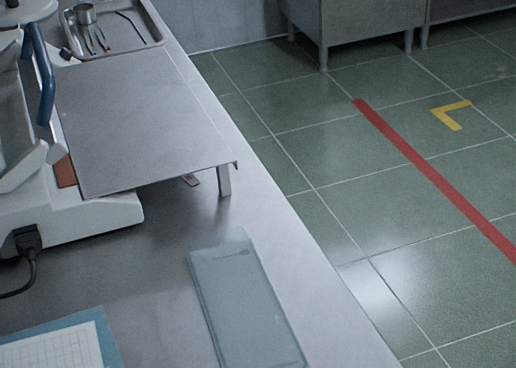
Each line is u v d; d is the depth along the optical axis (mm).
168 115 1097
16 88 1174
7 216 907
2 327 860
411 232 2303
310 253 933
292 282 892
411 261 2194
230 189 1037
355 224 2351
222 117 1224
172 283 903
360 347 803
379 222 2352
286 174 2600
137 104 1130
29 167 914
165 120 1085
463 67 3174
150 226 998
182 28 3350
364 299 2078
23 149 1022
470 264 2168
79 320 843
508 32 3429
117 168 989
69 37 1468
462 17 3236
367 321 833
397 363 782
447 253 2213
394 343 1940
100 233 975
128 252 956
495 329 1958
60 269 937
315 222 2372
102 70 1233
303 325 834
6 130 1067
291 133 2821
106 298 889
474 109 2884
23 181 957
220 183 1025
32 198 925
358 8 3017
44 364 792
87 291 901
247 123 2901
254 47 3462
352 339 813
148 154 1013
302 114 2932
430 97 2981
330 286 883
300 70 3243
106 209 954
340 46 3415
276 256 933
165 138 1044
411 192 2471
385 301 2066
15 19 1576
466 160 2604
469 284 2101
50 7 1625
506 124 2781
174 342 825
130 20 1564
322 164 2638
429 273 2148
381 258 2213
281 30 3541
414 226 2325
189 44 3410
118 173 979
